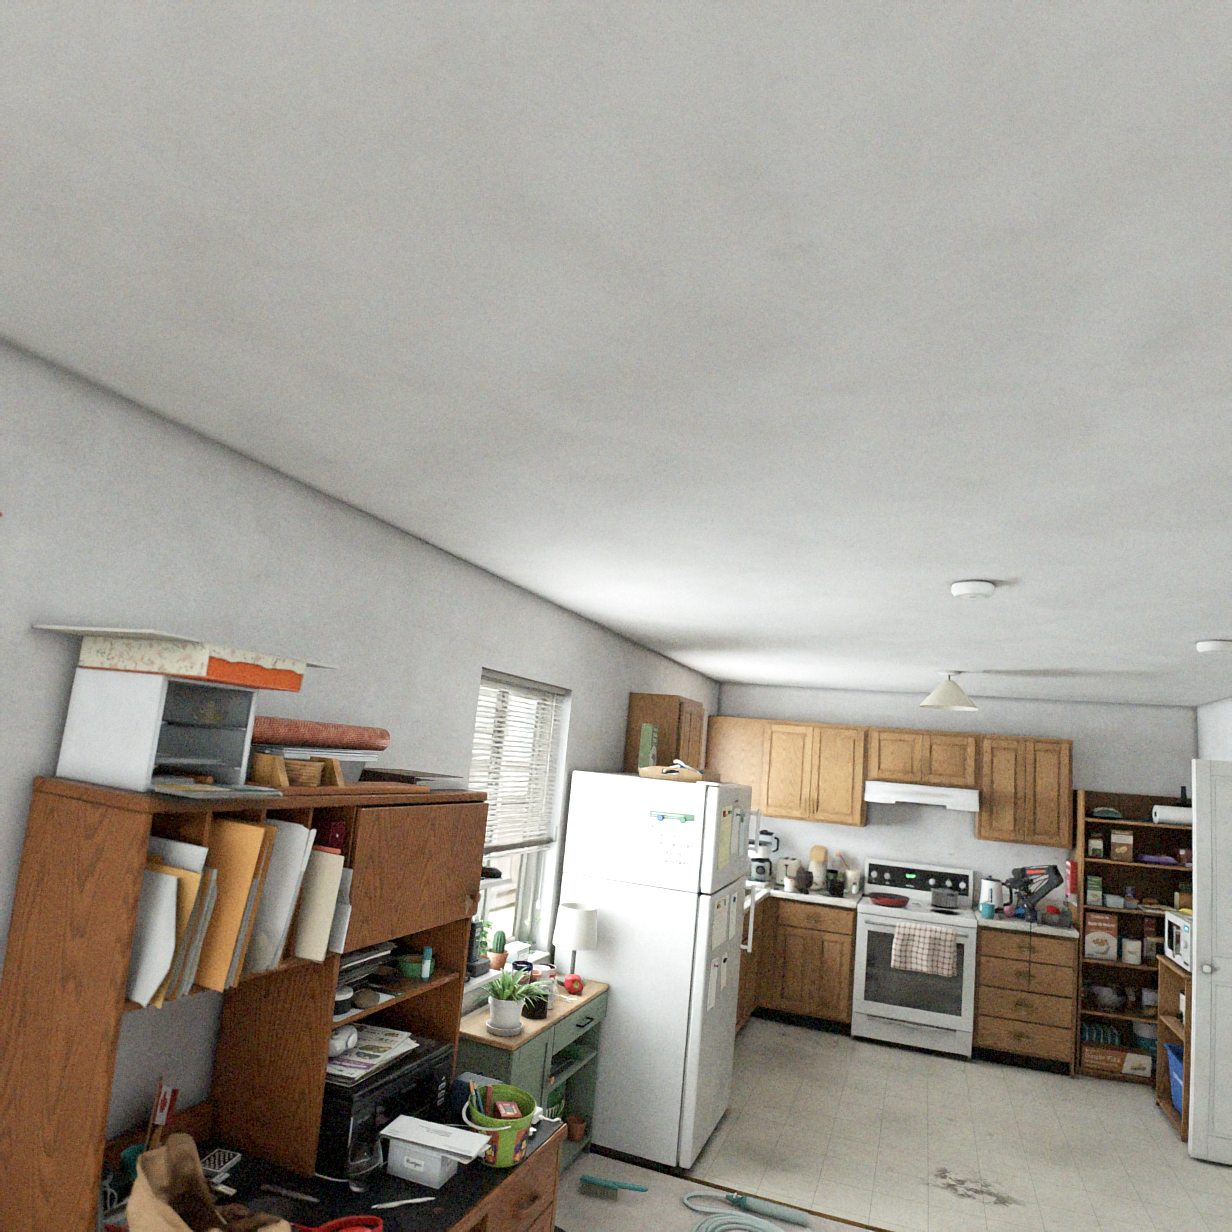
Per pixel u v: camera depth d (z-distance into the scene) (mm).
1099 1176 3430
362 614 2394
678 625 3910
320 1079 1746
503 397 1490
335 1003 1839
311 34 715
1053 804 5213
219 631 1899
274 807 1609
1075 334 1088
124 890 1320
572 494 2031
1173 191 798
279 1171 1724
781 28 670
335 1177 1729
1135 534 1900
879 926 5172
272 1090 1787
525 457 1797
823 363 1249
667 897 3496
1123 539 1947
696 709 4721
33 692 1482
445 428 1668
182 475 1790
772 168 841
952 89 712
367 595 2414
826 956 5297
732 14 661
